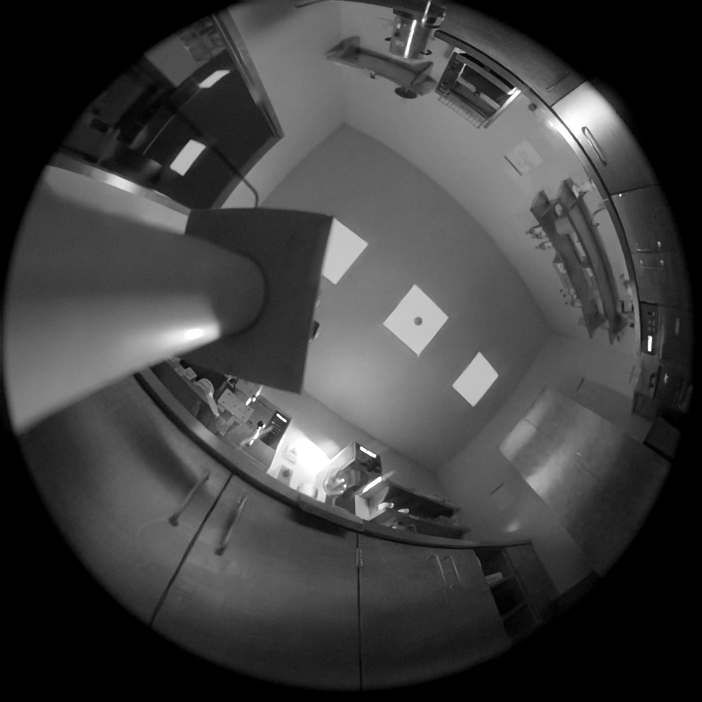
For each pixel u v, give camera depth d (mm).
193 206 1756
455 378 2192
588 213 558
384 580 287
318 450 1519
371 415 2283
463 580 322
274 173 1561
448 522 1174
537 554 544
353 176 1746
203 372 1089
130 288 79
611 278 655
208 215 296
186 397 822
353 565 310
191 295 148
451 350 2125
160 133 1317
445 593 261
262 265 320
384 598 227
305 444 1481
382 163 1704
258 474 402
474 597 231
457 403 2264
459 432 2361
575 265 940
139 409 288
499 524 1153
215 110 1365
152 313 105
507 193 1144
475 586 288
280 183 1750
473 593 252
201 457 343
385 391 2219
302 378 361
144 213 694
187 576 99
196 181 1676
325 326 2075
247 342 348
